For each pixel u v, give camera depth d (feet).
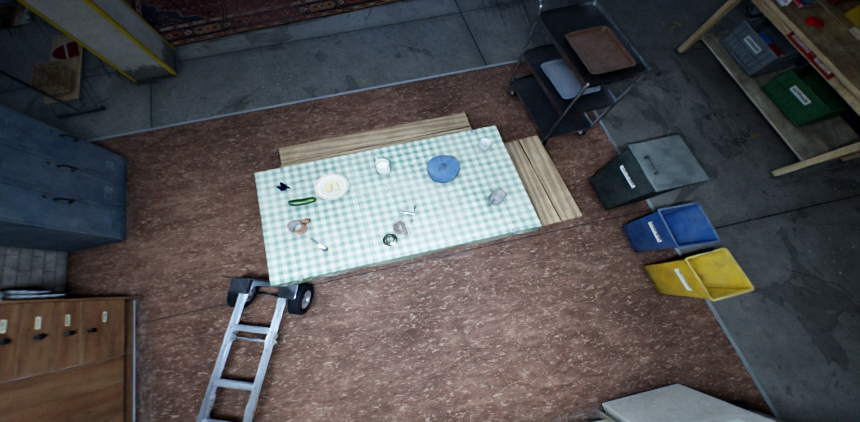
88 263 7.950
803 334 7.185
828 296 7.458
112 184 8.226
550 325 7.315
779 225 8.061
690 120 9.163
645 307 7.423
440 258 7.880
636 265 7.759
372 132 7.464
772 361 7.005
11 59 10.284
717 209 8.228
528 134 9.068
